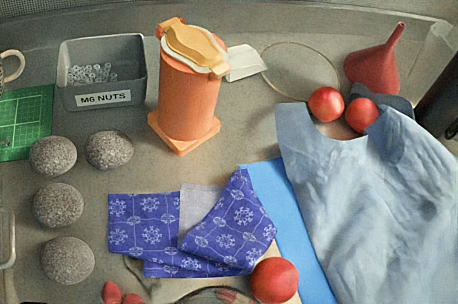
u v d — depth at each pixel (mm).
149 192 470
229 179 477
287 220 480
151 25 598
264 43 657
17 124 484
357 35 729
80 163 474
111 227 434
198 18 610
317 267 452
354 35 728
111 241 418
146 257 415
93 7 540
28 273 385
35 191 441
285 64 637
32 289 376
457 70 489
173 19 419
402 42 758
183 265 419
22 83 526
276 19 650
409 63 719
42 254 374
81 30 564
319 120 567
